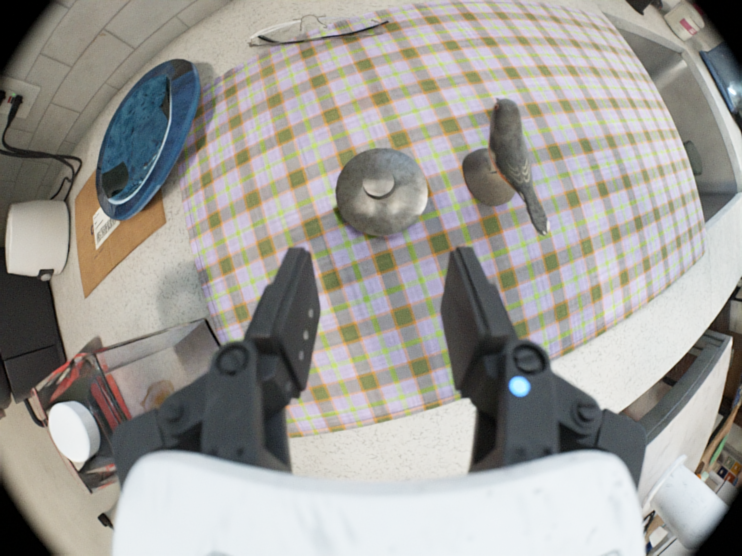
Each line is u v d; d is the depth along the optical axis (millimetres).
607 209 171
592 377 185
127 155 195
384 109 184
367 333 197
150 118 191
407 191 180
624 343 179
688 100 191
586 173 171
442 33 172
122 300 228
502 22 164
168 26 171
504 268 185
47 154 134
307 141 191
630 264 171
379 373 199
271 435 62
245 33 192
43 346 206
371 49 180
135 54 177
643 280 170
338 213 193
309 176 193
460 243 187
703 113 162
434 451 203
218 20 193
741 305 635
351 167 183
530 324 185
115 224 219
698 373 170
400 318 194
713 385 141
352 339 199
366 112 186
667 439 159
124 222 217
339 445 211
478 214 184
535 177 177
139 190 163
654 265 167
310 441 213
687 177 148
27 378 144
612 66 151
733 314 754
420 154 185
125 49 154
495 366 60
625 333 178
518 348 60
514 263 184
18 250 127
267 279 202
